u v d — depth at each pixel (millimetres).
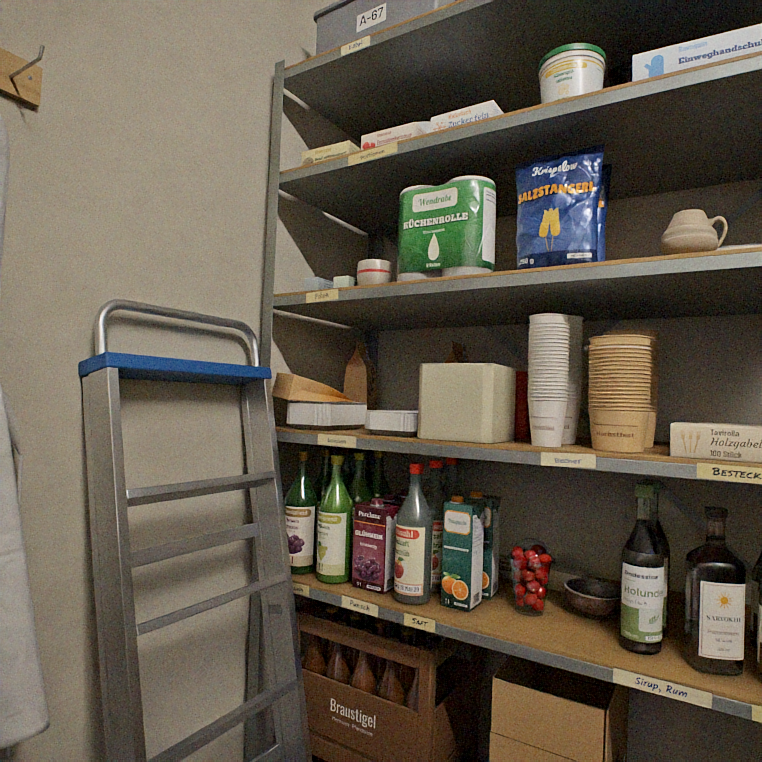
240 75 1368
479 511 1169
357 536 1267
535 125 1059
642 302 1161
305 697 1334
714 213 1317
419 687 1172
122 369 1013
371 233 1793
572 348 1147
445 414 1125
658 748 1317
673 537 1328
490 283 1074
